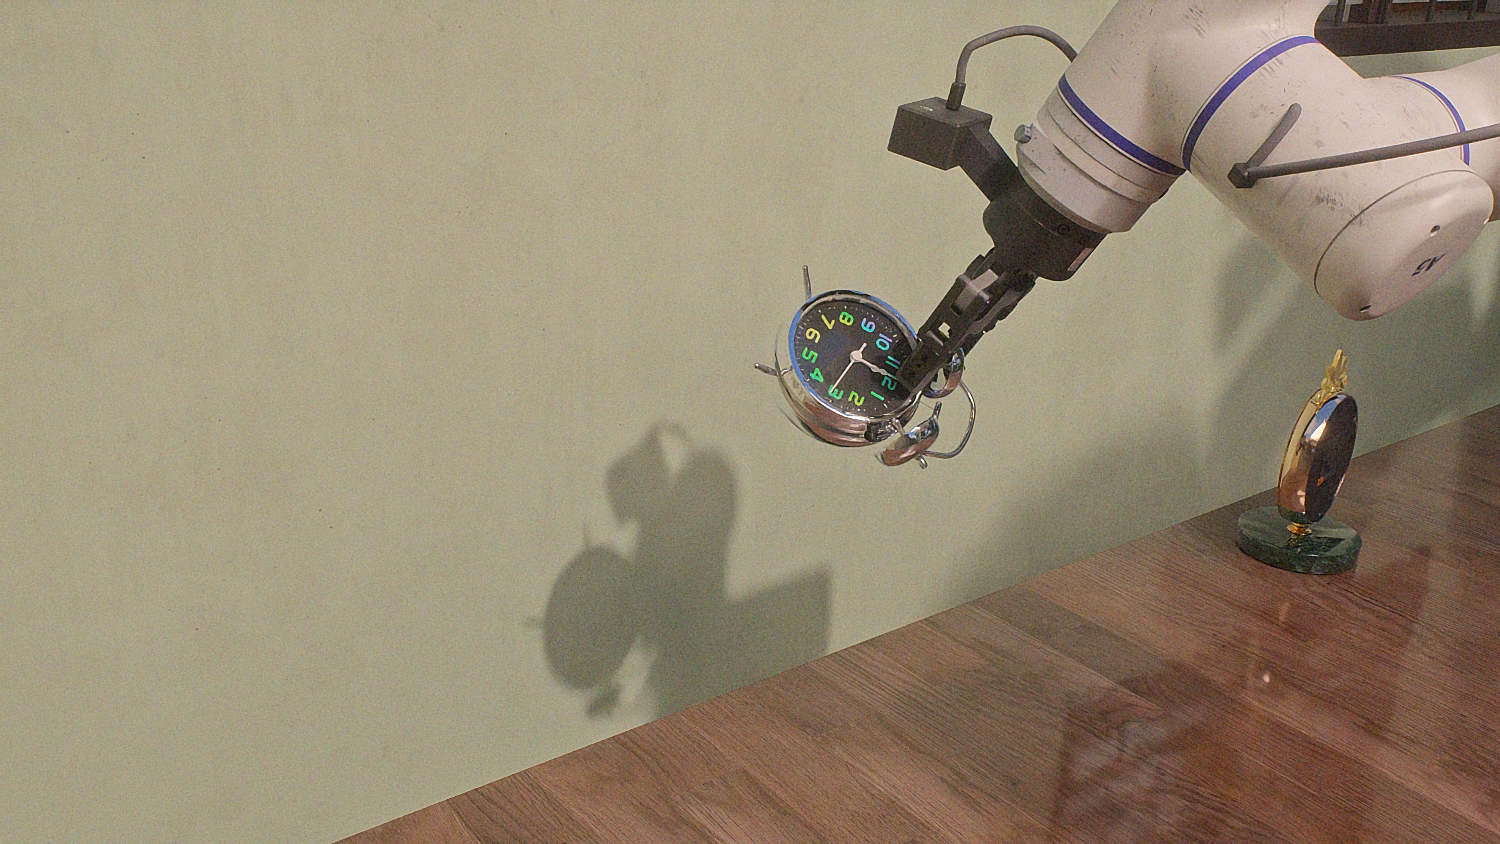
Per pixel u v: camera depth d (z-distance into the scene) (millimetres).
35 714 1105
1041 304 1684
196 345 1089
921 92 1461
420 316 1196
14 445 1033
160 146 1029
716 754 1081
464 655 1334
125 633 1128
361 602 1249
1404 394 2306
